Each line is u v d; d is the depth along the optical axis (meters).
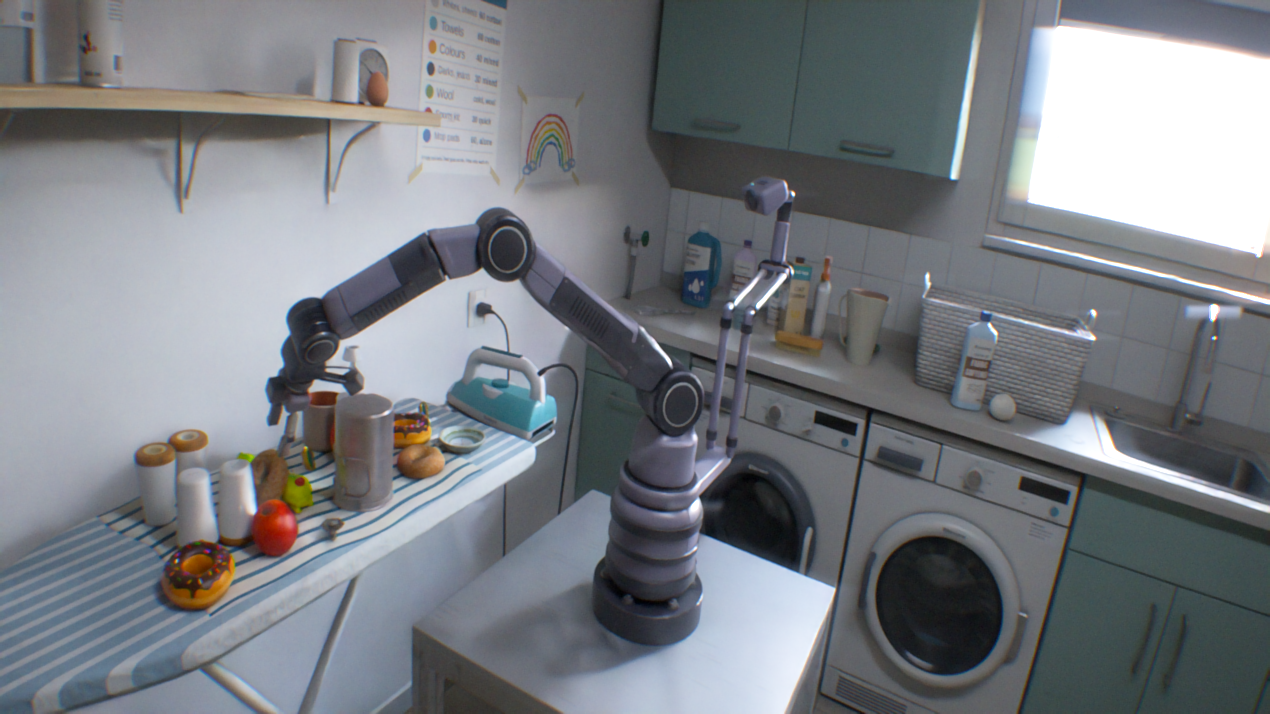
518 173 2.063
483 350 1.633
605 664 1.140
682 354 2.406
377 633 1.893
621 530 1.203
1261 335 2.045
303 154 1.429
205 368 1.322
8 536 1.037
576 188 2.345
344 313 0.942
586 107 2.307
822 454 2.220
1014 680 2.032
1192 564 1.758
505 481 1.424
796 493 2.241
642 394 1.193
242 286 1.363
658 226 2.934
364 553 1.093
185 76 1.179
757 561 1.485
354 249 1.595
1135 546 1.824
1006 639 1.984
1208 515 1.725
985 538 1.992
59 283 1.055
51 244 1.033
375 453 1.166
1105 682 1.906
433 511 1.232
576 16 2.165
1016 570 1.988
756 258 2.665
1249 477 1.964
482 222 1.010
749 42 2.388
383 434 1.171
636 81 2.557
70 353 1.090
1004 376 2.074
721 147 2.838
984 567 2.008
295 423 1.035
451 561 2.127
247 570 0.987
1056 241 2.401
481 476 1.355
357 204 1.578
